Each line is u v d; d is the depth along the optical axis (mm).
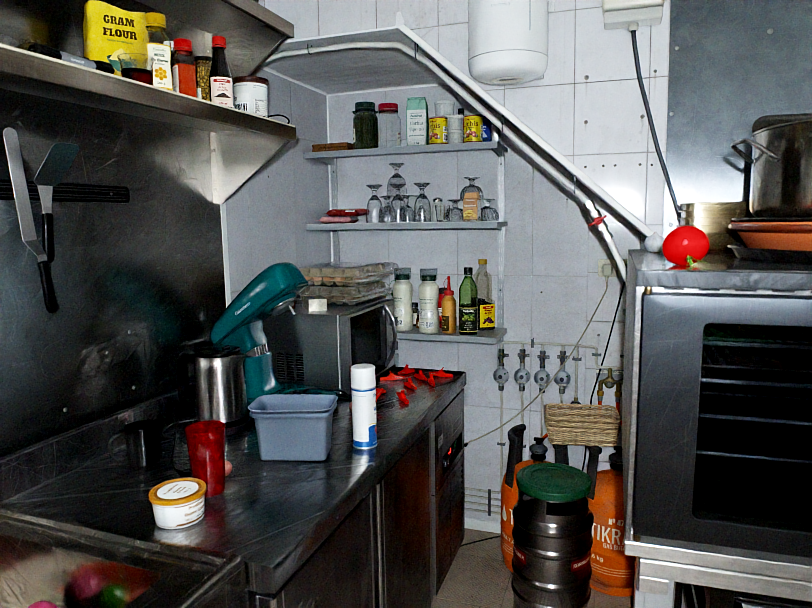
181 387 1715
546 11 1517
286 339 2020
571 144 1671
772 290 913
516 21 1471
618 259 1709
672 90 1566
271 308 1792
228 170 1955
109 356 1569
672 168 1592
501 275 2553
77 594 1076
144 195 1670
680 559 993
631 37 1582
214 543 1081
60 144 1291
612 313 2374
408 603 1736
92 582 1058
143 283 1678
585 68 1631
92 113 1490
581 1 1610
